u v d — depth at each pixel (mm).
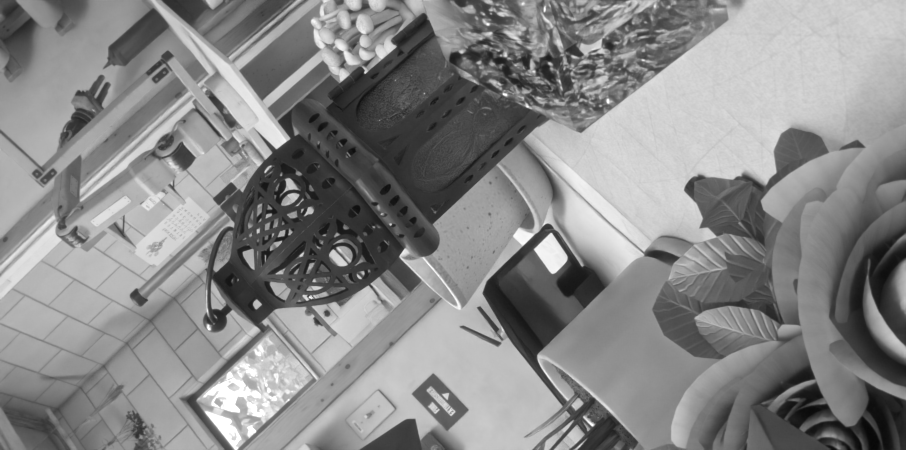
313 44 2040
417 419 1973
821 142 330
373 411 1986
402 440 114
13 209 2337
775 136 364
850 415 170
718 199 273
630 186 552
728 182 296
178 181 3935
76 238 1949
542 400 1953
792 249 221
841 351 172
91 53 2512
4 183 2376
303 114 459
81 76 2483
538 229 694
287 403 4470
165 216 4052
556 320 794
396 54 480
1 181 2381
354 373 2017
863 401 171
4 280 2309
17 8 2520
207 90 2026
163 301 4597
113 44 2278
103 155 2344
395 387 2008
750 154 394
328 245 449
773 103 346
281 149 466
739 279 265
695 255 274
